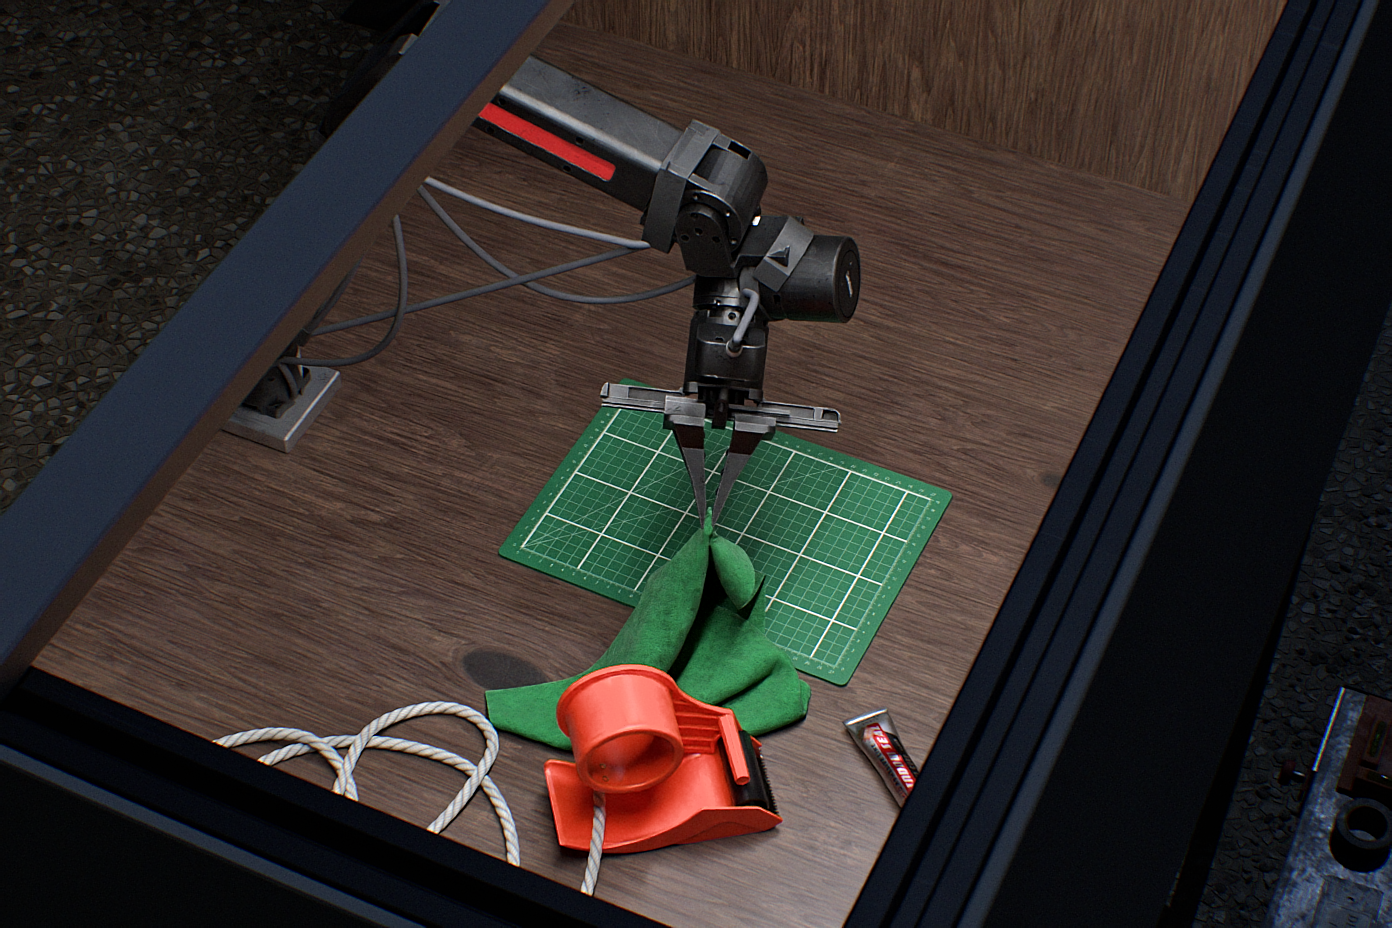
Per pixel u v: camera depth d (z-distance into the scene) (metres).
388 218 0.870
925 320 2.099
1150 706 0.982
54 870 0.746
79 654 1.838
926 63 2.234
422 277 2.132
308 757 1.775
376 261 2.146
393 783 1.760
